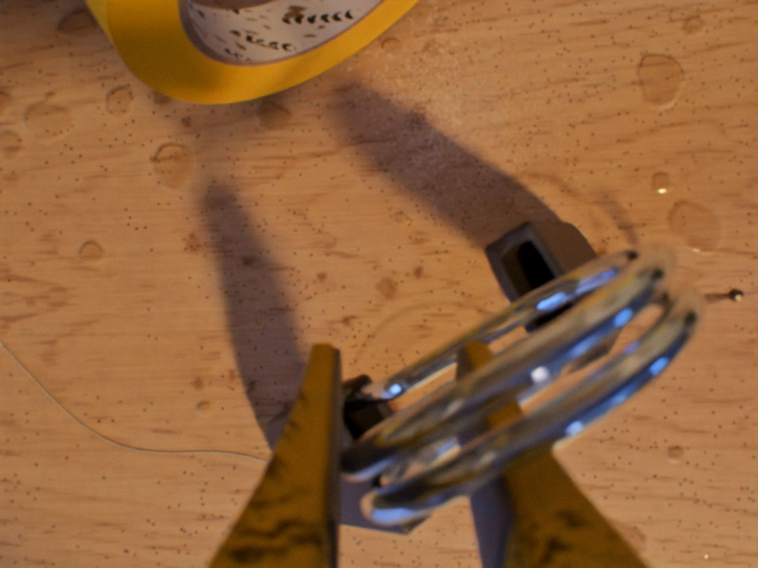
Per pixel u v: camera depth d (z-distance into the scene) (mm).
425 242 208
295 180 211
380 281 208
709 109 209
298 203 210
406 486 72
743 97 209
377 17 200
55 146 214
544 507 66
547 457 73
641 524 200
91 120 214
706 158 208
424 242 208
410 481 72
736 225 206
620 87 210
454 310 206
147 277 210
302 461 71
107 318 209
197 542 203
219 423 206
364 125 212
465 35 213
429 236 208
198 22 167
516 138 210
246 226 210
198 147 213
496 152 210
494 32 213
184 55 159
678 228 207
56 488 205
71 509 205
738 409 202
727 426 202
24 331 210
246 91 194
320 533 63
